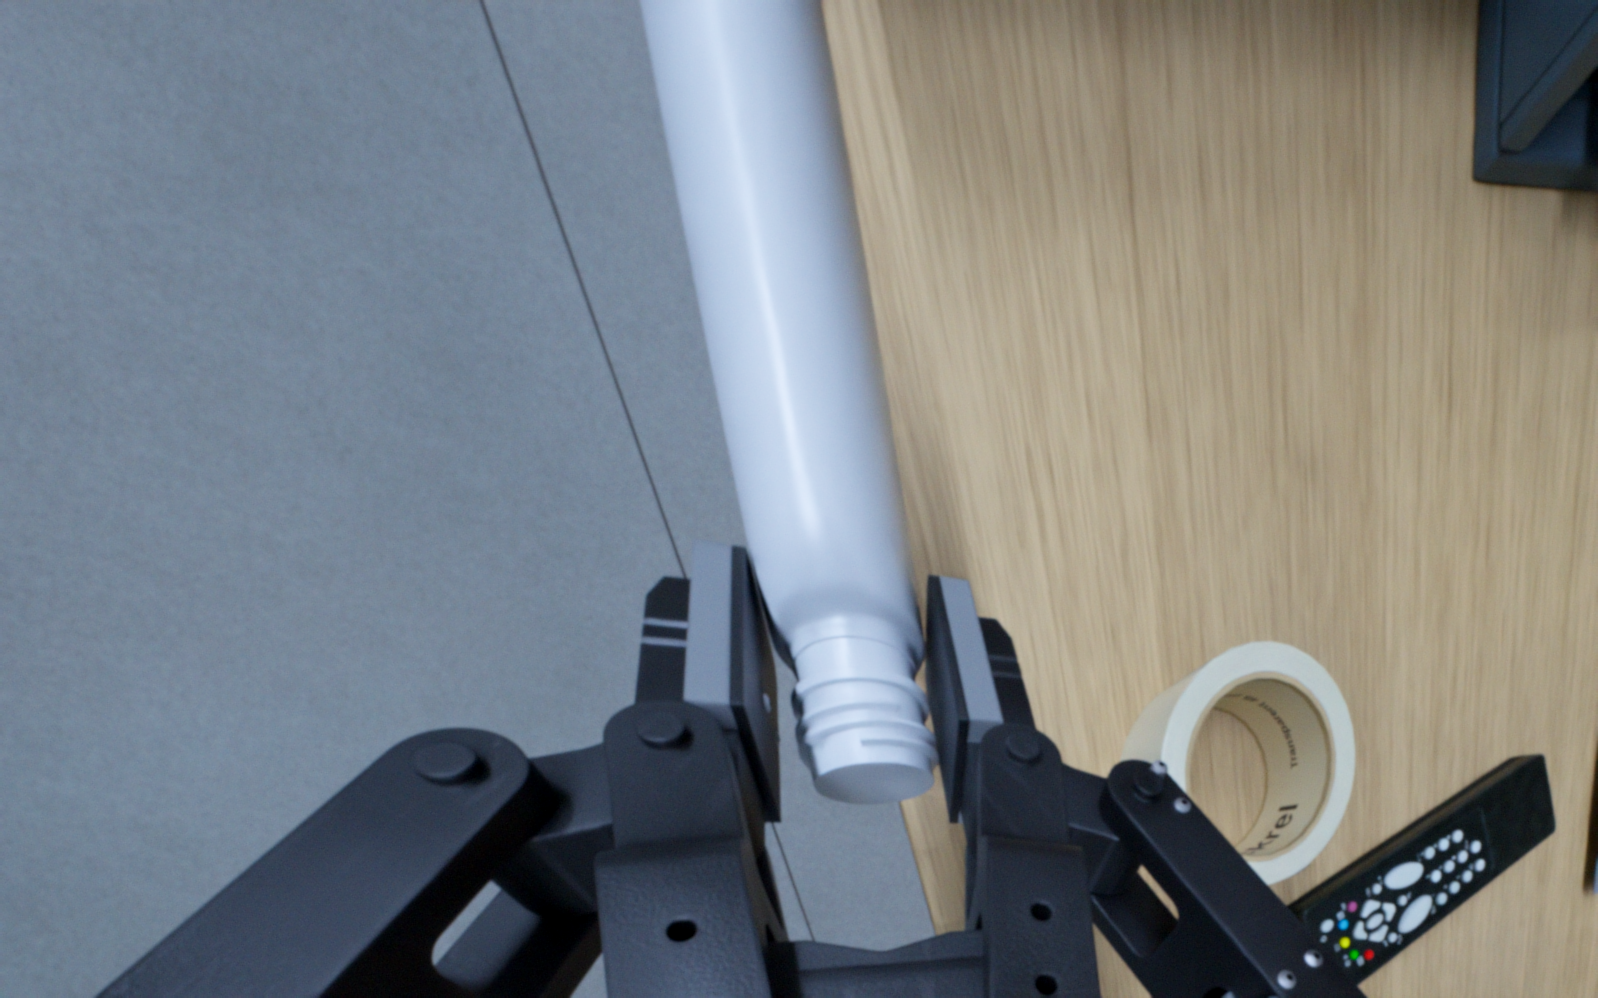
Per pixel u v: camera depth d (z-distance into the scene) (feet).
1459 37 0.747
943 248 0.645
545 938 0.218
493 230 2.389
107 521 2.285
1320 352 0.797
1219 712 0.891
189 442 2.295
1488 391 0.887
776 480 0.233
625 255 2.521
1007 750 0.236
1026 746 0.238
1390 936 1.029
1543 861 1.195
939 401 0.681
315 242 2.260
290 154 2.188
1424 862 1.014
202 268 2.195
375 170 2.258
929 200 0.631
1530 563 0.992
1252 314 0.758
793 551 0.245
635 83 2.401
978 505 0.721
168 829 2.559
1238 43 0.678
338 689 2.605
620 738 0.193
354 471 2.447
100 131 2.053
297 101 2.162
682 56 0.210
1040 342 0.696
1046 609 0.777
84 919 2.553
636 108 2.420
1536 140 0.773
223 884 2.659
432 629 2.647
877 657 0.282
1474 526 0.941
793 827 3.315
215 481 2.341
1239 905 0.238
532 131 2.351
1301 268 0.762
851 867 3.468
